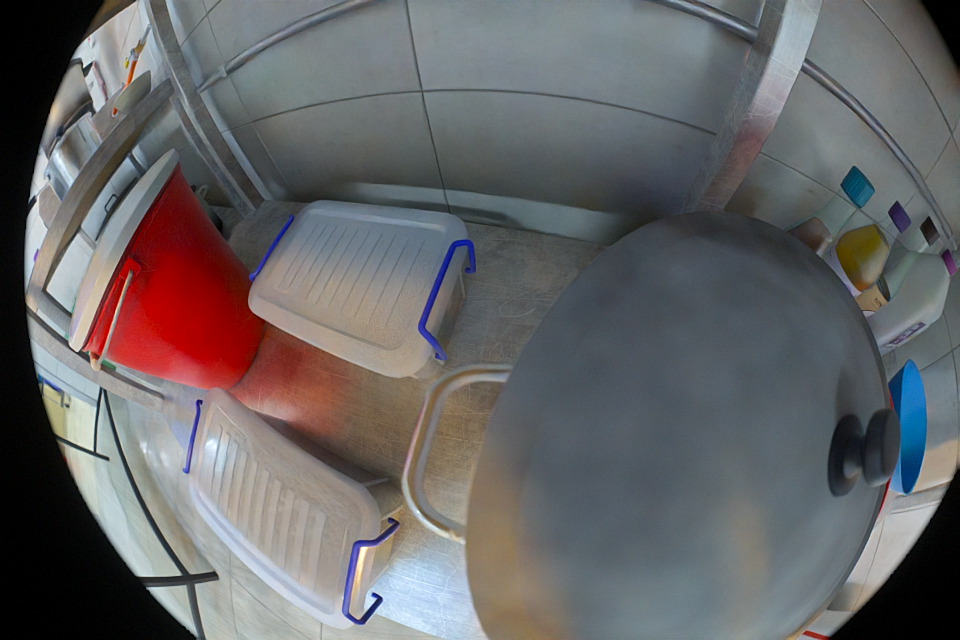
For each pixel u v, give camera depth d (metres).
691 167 0.280
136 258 0.089
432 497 0.214
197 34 0.134
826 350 0.065
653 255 0.120
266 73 0.243
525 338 0.316
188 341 0.164
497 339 0.315
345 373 0.286
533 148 0.320
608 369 0.088
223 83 0.241
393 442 0.246
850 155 0.153
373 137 0.343
